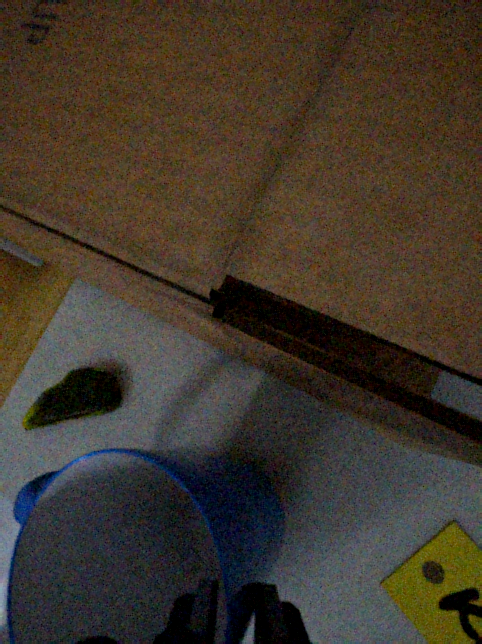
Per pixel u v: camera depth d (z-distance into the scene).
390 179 0.064
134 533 0.176
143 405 0.245
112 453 0.123
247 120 0.077
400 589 0.178
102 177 0.085
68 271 0.239
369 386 0.068
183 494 0.209
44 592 0.132
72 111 0.094
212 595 0.108
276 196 0.070
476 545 0.174
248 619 0.111
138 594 0.161
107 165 0.085
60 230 0.087
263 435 0.217
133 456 0.129
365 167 0.066
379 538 0.187
